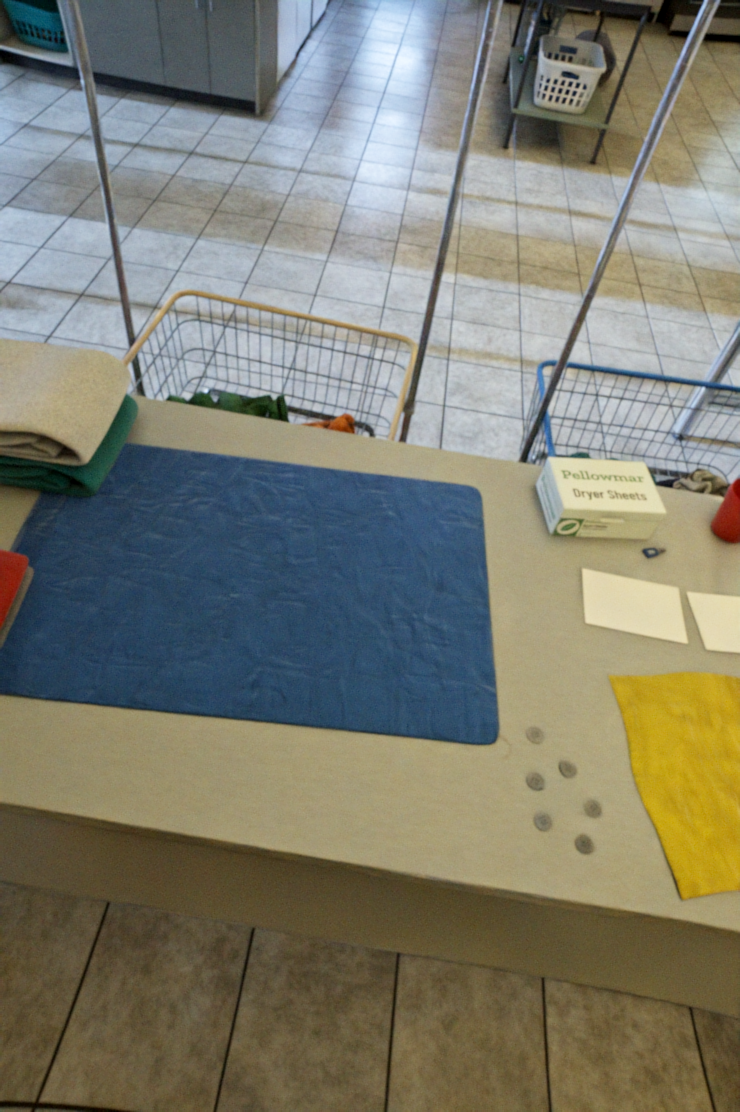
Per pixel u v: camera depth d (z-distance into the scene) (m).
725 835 0.878
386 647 0.997
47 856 1.331
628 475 1.201
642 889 0.826
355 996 1.446
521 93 4.374
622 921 1.372
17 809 0.814
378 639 1.004
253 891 1.332
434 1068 1.385
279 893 1.335
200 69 4.337
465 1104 1.358
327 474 1.214
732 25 6.832
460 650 1.008
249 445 1.244
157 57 4.321
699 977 1.326
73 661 0.928
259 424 1.283
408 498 1.197
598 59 4.521
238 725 0.900
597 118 4.489
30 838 1.348
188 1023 1.386
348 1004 1.436
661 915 0.810
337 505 1.168
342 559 1.093
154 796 0.831
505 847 0.839
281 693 0.932
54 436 1.018
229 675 0.940
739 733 0.976
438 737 0.918
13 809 0.817
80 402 1.076
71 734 0.868
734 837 0.878
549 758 0.920
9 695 0.892
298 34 5.321
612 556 1.169
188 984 1.427
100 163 1.407
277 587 1.043
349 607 1.035
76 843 1.351
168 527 1.095
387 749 0.902
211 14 4.117
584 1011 1.477
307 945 1.497
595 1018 1.471
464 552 1.132
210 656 0.956
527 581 1.112
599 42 5.501
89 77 1.293
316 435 1.282
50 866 1.320
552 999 1.483
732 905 0.826
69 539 1.058
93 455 1.112
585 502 1.145
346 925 1.313
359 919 1.322
